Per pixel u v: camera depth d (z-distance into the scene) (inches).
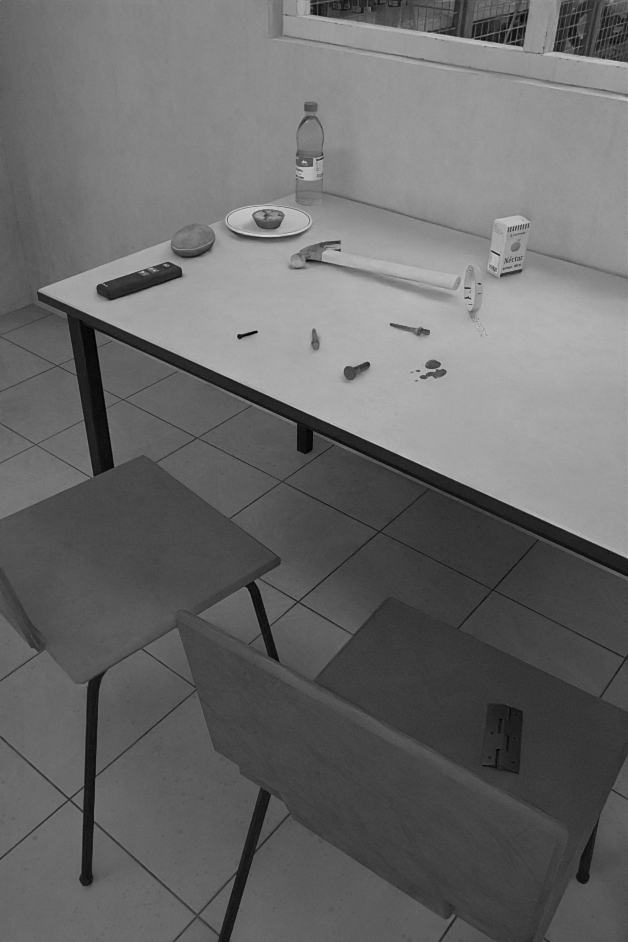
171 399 104.89
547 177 67.29
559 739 44.30
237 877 47.68
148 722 66.16
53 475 91.73
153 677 69.76
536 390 51.57
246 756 36.93
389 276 64.94
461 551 83.23
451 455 45.79
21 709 66.88
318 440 98.33
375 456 49.46
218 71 83.47
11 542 55.78
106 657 48.07
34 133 106.76
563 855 39.15
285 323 58.10
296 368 53.09
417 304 61.02
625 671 71.41
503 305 61.21
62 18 94.01
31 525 57.22
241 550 55.66
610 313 60.54
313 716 30.02
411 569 80.98
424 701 46.08
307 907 54.86
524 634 74.54
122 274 64.11
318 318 58.84
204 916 54.25
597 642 73.98
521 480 44.10
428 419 48.65
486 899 31.10
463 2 118.63
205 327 57.35
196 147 90.08
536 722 45.13
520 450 46.33
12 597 40.87
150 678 69.67
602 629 75.24
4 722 65.86
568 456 45.97
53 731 65.30
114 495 60.06
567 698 46.47
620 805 61.29
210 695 34.84
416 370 53.23
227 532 57.09
